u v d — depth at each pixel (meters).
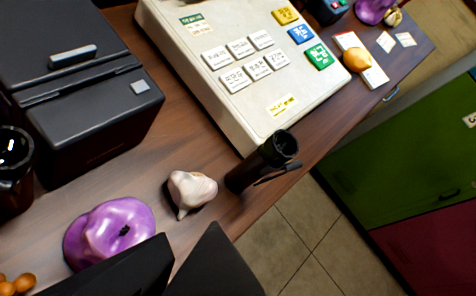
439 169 1.389
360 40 0.929
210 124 0.558
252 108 0.532
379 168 1.570
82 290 0.072
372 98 0.827
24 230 0.372
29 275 0.327
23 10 0.358
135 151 0.475
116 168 0.451
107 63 0.378
